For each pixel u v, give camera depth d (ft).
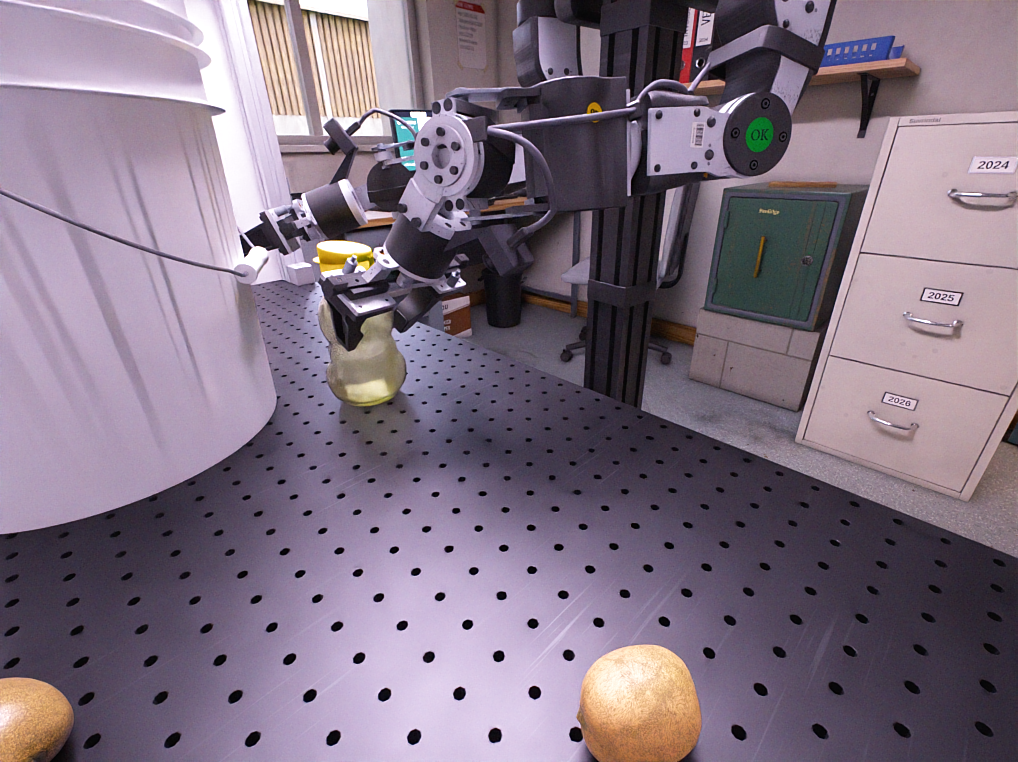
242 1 2.493
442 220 1.194
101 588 0.912
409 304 1.560
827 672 0.740
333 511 1.097
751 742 0.655
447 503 1.115
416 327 2.259
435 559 0.962
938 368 4.296
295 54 7.048
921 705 0.694
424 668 0.758
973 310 4.001
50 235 0.884
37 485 1.020
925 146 3.876
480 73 8.923
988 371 4.062
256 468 1.255
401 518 1.072
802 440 5.377
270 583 0.915
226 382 1.267
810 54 1.123
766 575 0.910
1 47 0.774
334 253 1.339
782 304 5.714
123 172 0.952
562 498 1.123
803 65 1.136
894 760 0.633
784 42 1.097
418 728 0.679
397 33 10.842
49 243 0.886
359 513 1.108
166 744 0.673
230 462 1.281
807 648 0.776
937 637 0.789
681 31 1.532
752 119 1.123
